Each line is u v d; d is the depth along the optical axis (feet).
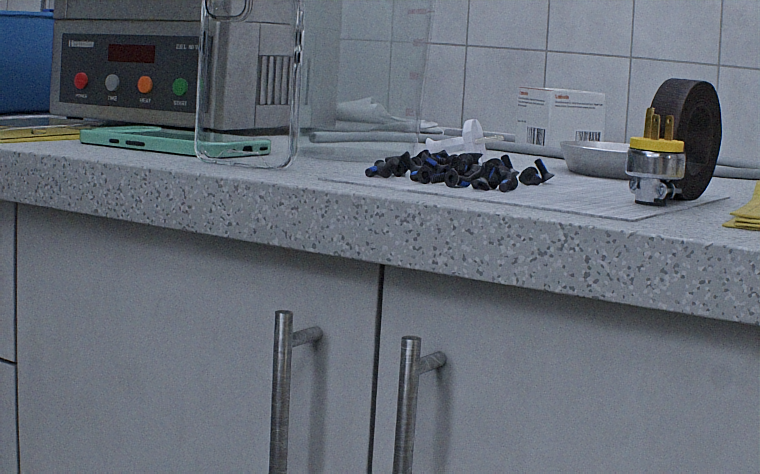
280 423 2.483
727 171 3.277
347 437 2.566
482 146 3.167
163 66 3.561
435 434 2.446
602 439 2.245
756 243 1.989
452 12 4.425
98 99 3.723
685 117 2.476
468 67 4.414
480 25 4.368
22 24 4.333
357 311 2.518
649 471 2.197
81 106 3.777
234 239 2.677
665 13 3.979
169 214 2.610
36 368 3.093
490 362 2.361
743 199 2.724
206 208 2.550
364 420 2.537
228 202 2.516
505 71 4.334
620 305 2.200
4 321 3.147
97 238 2.914
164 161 2.766
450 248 2.242
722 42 3.880
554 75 4.231
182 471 2.841
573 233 2.104
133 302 2.868
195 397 2.790
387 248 2.316
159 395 2.854
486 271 2.206
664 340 2.159
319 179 2.546
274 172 2.651
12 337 3.135
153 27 3.577
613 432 2.231
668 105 2.480
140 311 2.858
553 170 3.130
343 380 2.556
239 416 2.723
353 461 2.564
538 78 4.266
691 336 2.129
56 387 3.057
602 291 2.085
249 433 2.713
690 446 2.148
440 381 2.427
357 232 2.349
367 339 2.512
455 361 2.403
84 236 2.938
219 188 2.526
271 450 2.499
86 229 2.932
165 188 2.609
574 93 3.673
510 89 4.331
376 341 2.510
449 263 2.246
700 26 3.916
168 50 3.544
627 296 2.060
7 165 2.893
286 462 2.510
